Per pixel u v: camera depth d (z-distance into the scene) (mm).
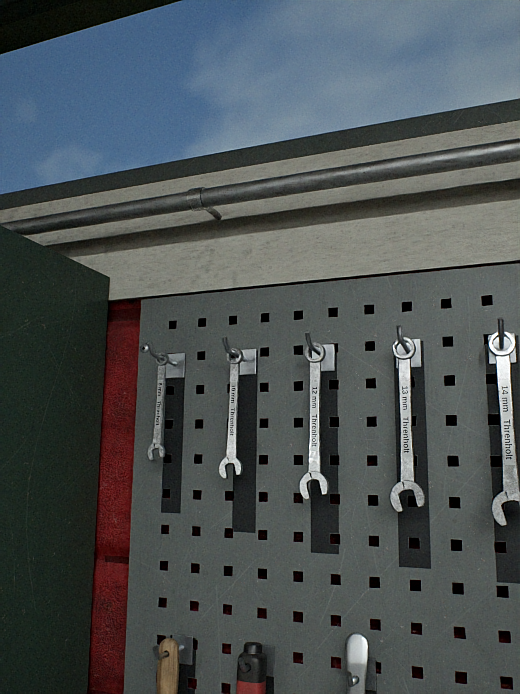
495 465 587
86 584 699
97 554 739
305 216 698
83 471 707
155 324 719
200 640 632
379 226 664
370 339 623
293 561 612
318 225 690
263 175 727
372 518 592
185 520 662
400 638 563
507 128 633
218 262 728
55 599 650
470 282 597
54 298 677
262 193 654
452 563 559
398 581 573
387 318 621
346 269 669
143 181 900
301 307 657
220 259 728
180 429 683
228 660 618
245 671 560
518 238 609
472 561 553
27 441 626
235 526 640
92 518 717
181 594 648
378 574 580
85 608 695
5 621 583
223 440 662
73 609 676
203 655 628
